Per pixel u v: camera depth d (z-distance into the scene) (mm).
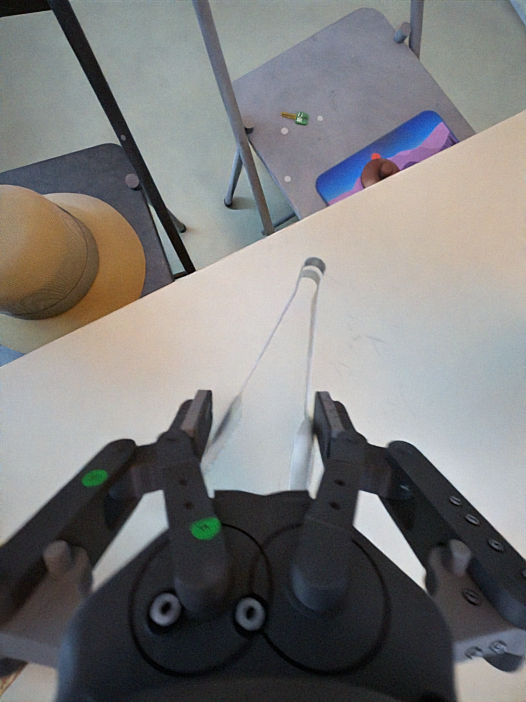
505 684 250
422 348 273
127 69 1043
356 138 553
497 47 1089
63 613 71
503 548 80
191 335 268
